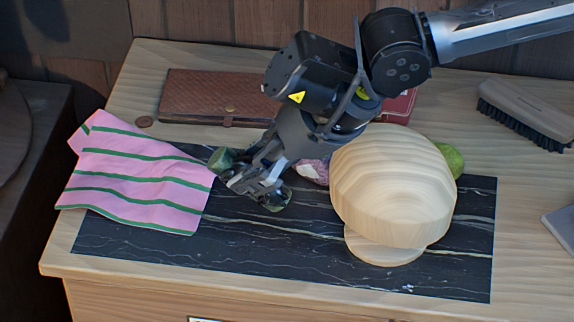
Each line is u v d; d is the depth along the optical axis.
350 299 1.342
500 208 1.445
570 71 1.612
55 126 1.727
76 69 1.766
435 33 1.085
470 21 1.090
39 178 1.704
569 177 1.483
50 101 1.759
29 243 1.697
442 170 1.278
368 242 1.380
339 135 1.167
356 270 1.371
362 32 1.125
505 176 1.484
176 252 1.391
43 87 1.782
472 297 1.343
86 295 1.435
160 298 1.414
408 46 1.078
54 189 1.782
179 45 1.673
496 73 1.631
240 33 1.656
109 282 1.384
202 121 1.546
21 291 1.690
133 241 1.404
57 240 1.406
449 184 1.288
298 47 1.103
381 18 1.107
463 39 1.086
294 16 1.615
